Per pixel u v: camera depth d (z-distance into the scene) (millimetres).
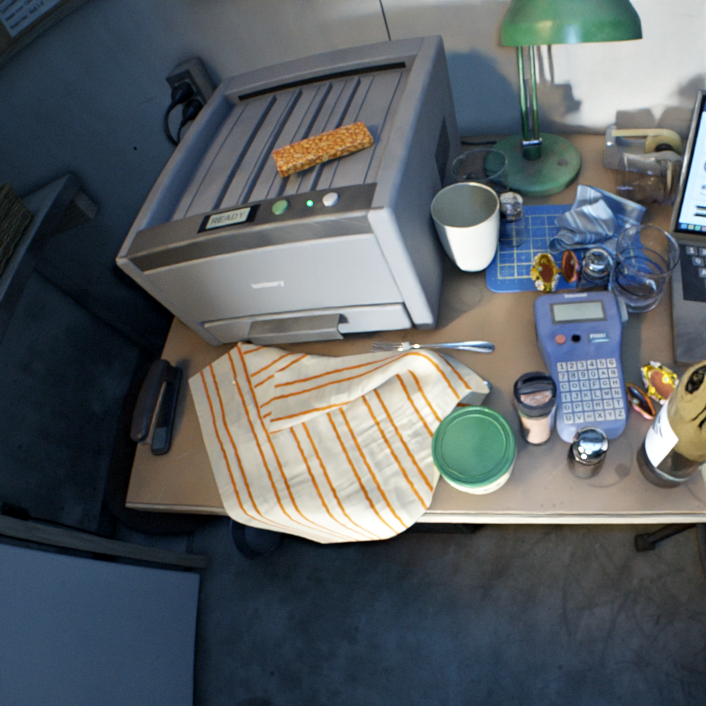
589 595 1231
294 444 573
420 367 590
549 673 1176
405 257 463
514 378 595
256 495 555
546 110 695
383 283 503
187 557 1161
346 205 399
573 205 644
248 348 595
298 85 512
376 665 1184
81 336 1106
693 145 516
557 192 689
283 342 568
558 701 1155
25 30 278
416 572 1254
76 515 1118
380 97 498
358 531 574
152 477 567
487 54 586
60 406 1047
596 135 733
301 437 575
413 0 485
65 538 735
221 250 421
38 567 651
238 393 592
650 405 574
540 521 566
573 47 574
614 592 1232
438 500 553
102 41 393
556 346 556
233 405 588
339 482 559
